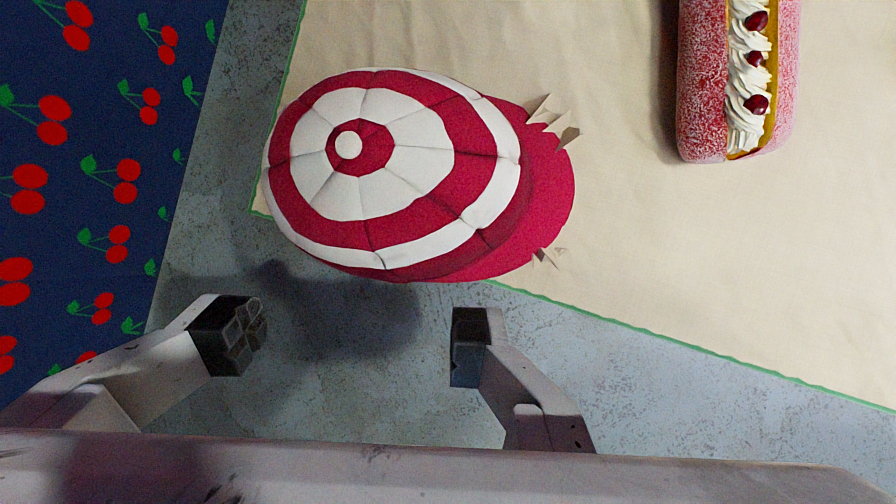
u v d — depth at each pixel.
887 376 0.258
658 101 0.271
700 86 0.232
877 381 0.259
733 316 0.269
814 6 0.259
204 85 0.308
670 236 0.272
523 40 0.281
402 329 0.297
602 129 0.276
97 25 0.221
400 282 0.280
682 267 0.272
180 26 0.273
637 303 0.276
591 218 0.278
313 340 0.305
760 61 0.211
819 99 0.260
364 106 0.182
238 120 0.309
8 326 0.222
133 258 0.291
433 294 0.293
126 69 0.245
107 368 0.067
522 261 0.278
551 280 0.282
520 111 0.275
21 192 0.209
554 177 0.266
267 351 0.310
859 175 0.258
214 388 0.316
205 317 0.083
